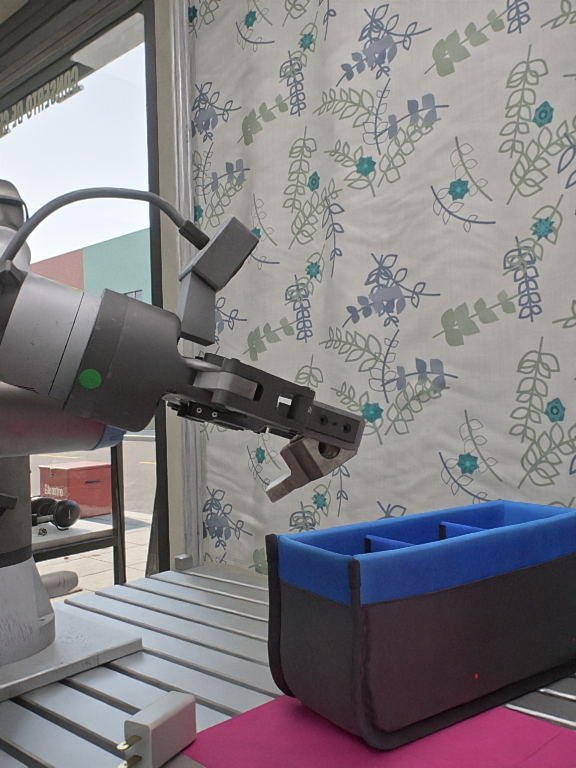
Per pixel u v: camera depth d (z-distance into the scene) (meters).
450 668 0.494
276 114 0.922
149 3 1.809
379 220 0.828
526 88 0.707
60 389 0.377
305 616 0.494
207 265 0.405
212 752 0.467
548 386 0.698
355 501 0.830
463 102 0.747
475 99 0.741
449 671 0.493
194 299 0.410
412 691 0.474
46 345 0.362
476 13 0.740
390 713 0.463
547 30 0.689
